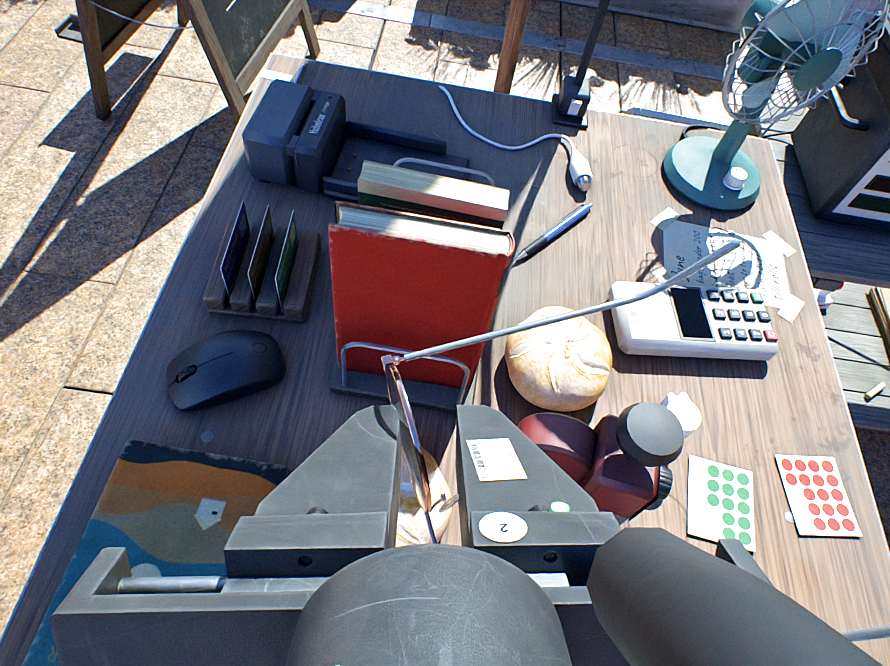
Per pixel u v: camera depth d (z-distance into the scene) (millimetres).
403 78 819
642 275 682
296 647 110
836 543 539
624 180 765
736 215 757
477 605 104
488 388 578
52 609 414
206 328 574
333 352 578
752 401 609
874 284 937
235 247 574
